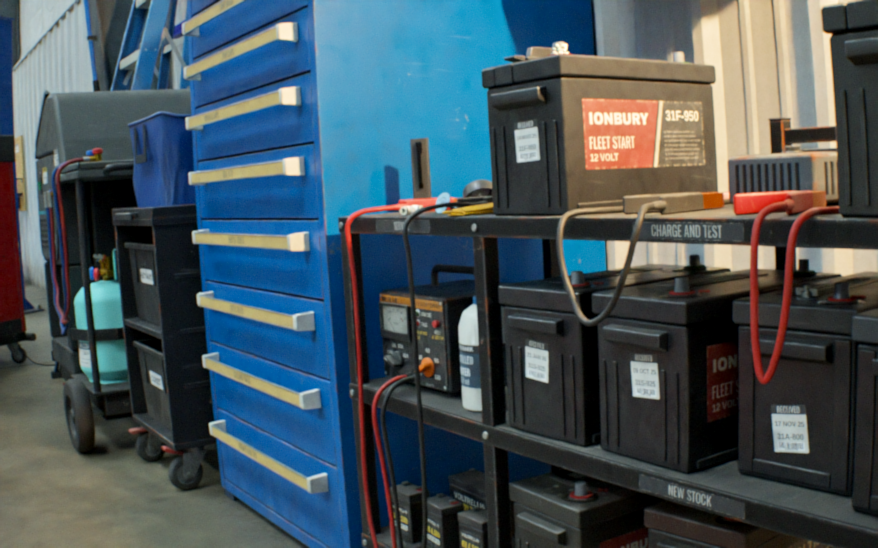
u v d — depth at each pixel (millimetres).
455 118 1965
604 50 2168
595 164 1268
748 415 1068
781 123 1483
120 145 3151
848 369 954
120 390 2907
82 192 2825
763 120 1842
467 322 1497
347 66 1820
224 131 2219
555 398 1298
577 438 1267
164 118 2486
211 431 2378
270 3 1944
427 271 1938
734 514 1020
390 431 1900
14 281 4602
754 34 1835
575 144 1246
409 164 1906
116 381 3015
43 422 3355
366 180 1853
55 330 3524
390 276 1890
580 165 1253
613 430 1217
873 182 857
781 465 1034
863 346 904
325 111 1797
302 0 1815
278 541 2132
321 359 1875
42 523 2242
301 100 1850
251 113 2070
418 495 1733
